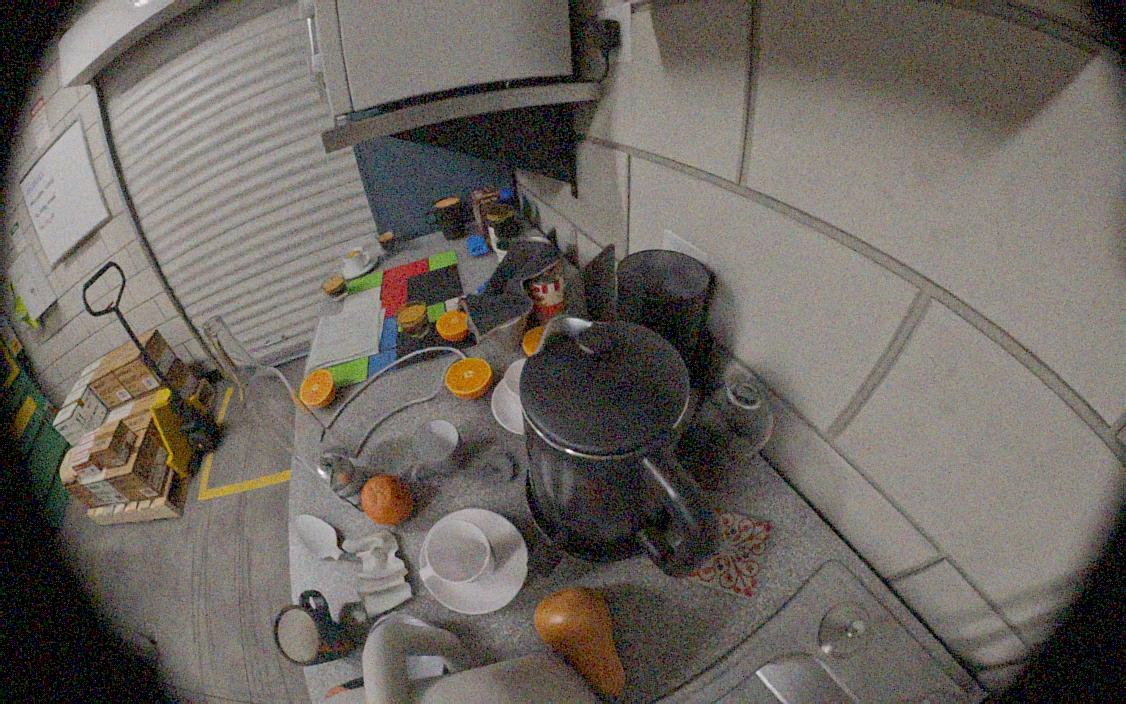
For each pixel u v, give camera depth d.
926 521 0.155
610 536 0.247
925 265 0.158
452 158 0.890
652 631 0.207
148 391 0.844
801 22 0.175
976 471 0.117
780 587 0.219
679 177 0.380
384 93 0.346
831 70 0.174
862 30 0.137
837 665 0.124
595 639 0.177
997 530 0.083
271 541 0.777
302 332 1.691
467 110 0.384
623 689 0.158
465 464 0.375
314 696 0.095
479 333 0.478
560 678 0.119
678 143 0.361
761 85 0.236
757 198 0.295
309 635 0.146
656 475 0.173
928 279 0.159
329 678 0.121
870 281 0.205
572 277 0.717
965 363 0.134
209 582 0.480
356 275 0.756
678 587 0.243
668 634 0.202
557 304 0.542
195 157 0.928
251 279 1.383
